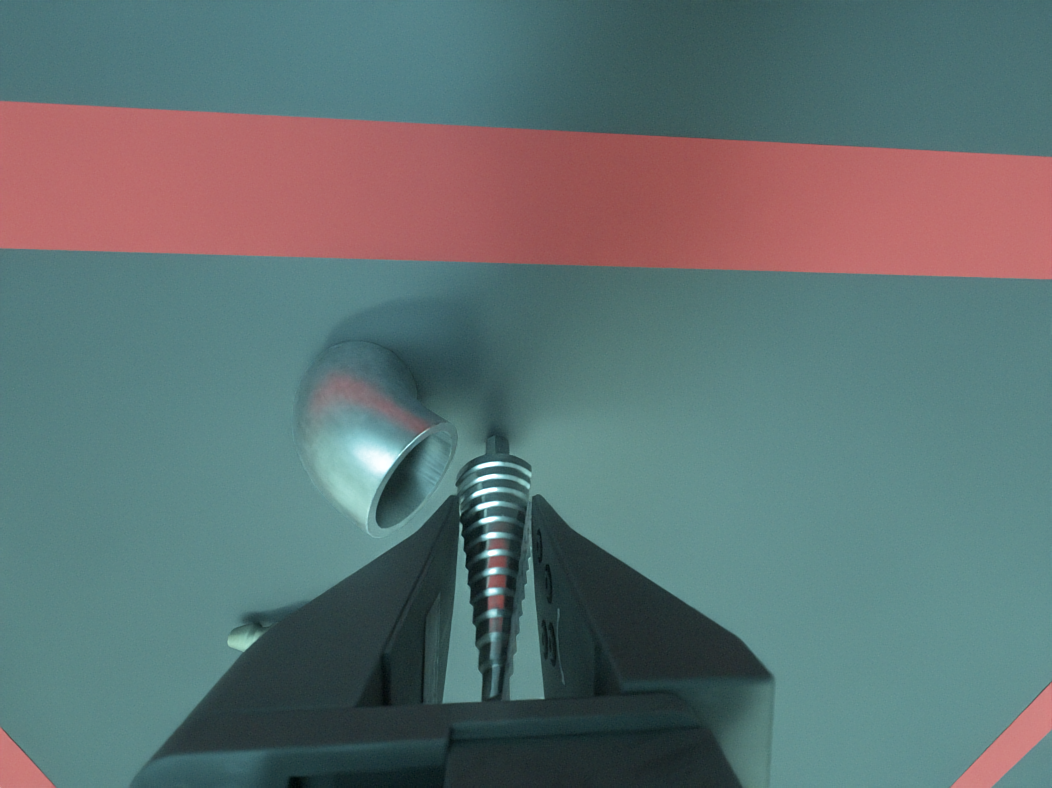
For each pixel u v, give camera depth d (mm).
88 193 124
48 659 211
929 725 298
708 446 179
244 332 145
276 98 117
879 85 125
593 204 134
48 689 221
